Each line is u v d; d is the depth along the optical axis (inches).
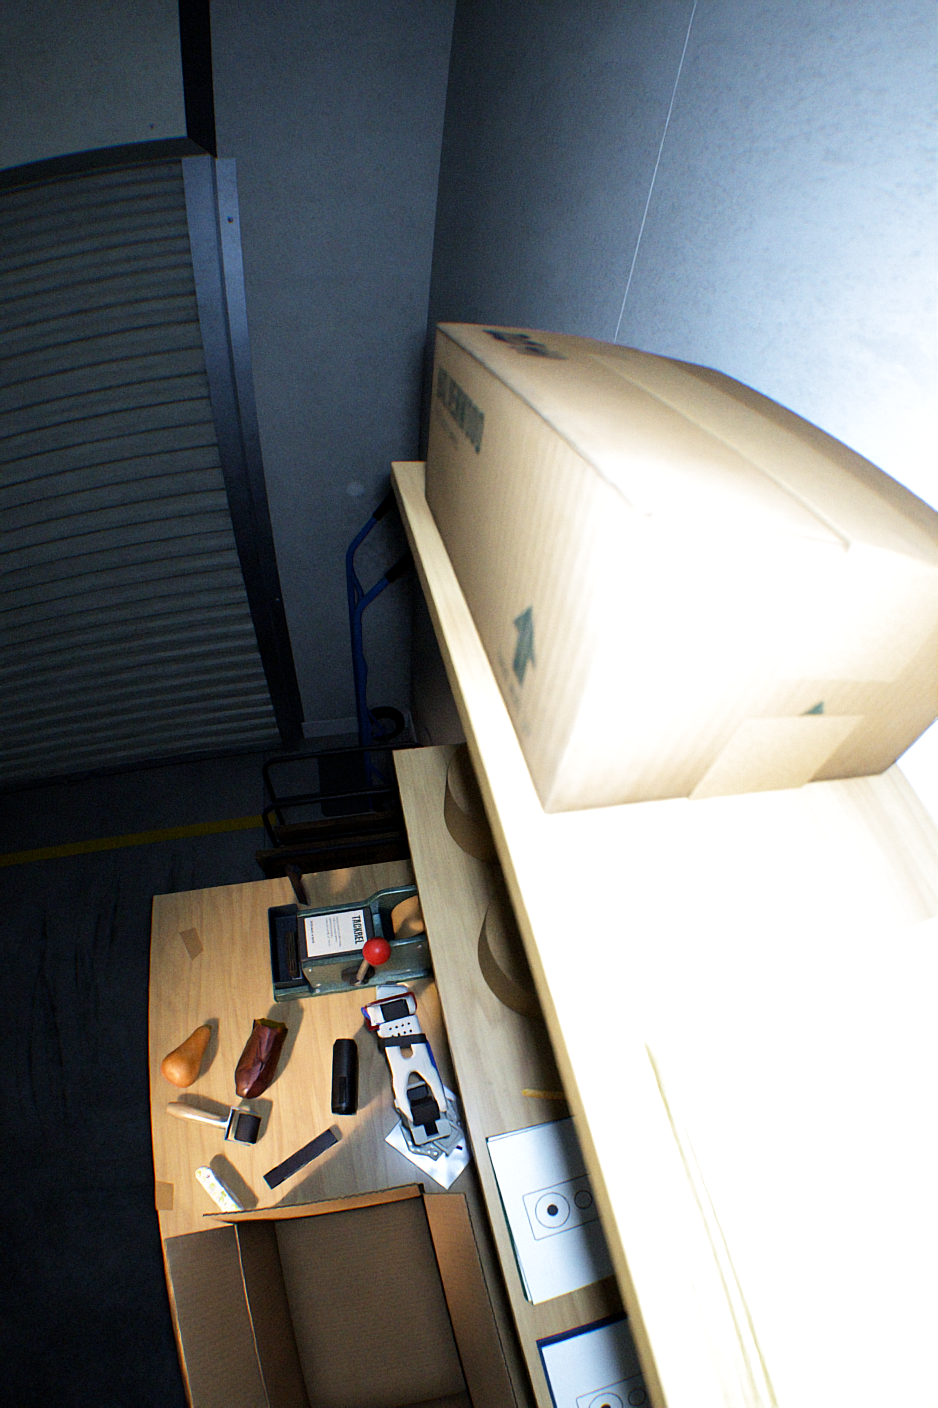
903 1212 4.01
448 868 23.51
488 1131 18.04
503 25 13.64
